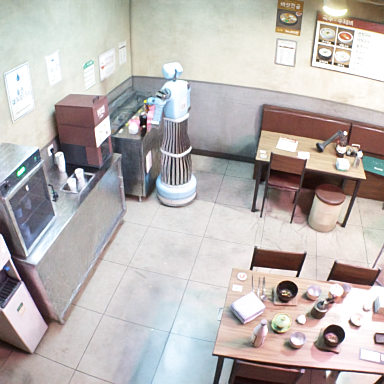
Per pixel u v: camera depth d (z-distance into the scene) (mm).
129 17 4018
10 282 2184
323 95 4031
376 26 3322
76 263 2757
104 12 3390
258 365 1623
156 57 4293
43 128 2847
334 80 3879
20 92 2413
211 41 4006
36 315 2403
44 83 2712
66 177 2970
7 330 2197
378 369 1659
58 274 2477
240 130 4608
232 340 1891
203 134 4781
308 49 3754
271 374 1646
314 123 4181
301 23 3590
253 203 3907
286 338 1891
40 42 2503
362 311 2016
